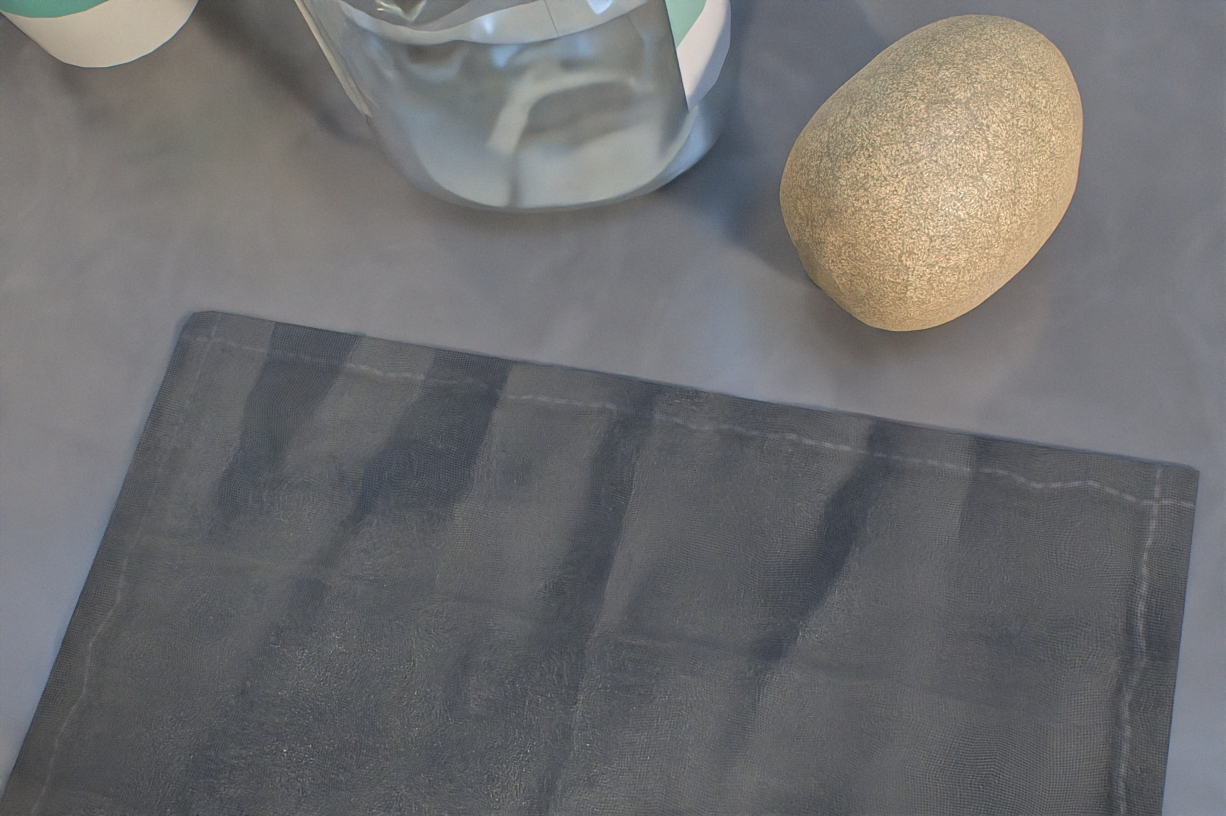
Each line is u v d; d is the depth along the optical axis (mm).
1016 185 234
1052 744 238
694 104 264
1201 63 281
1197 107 278
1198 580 245
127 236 302
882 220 233
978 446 259
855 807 239
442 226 292
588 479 267
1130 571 247
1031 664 243
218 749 258
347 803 251
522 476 269
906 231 233
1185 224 269
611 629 256
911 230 232
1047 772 237
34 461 286
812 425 264
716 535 259
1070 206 274
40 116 317
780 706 247
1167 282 266
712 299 278
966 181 231
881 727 243
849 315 272
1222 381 257
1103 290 267
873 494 258
